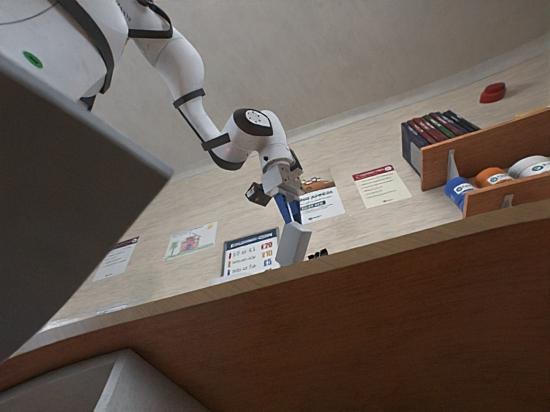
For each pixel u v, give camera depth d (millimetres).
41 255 213
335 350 508
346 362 538
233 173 2070
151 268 1555
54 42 358
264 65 1860
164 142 2138
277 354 505
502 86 1657
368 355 526
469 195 948
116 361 452
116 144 165
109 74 442
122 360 450
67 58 366
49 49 353
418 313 451
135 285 1493
